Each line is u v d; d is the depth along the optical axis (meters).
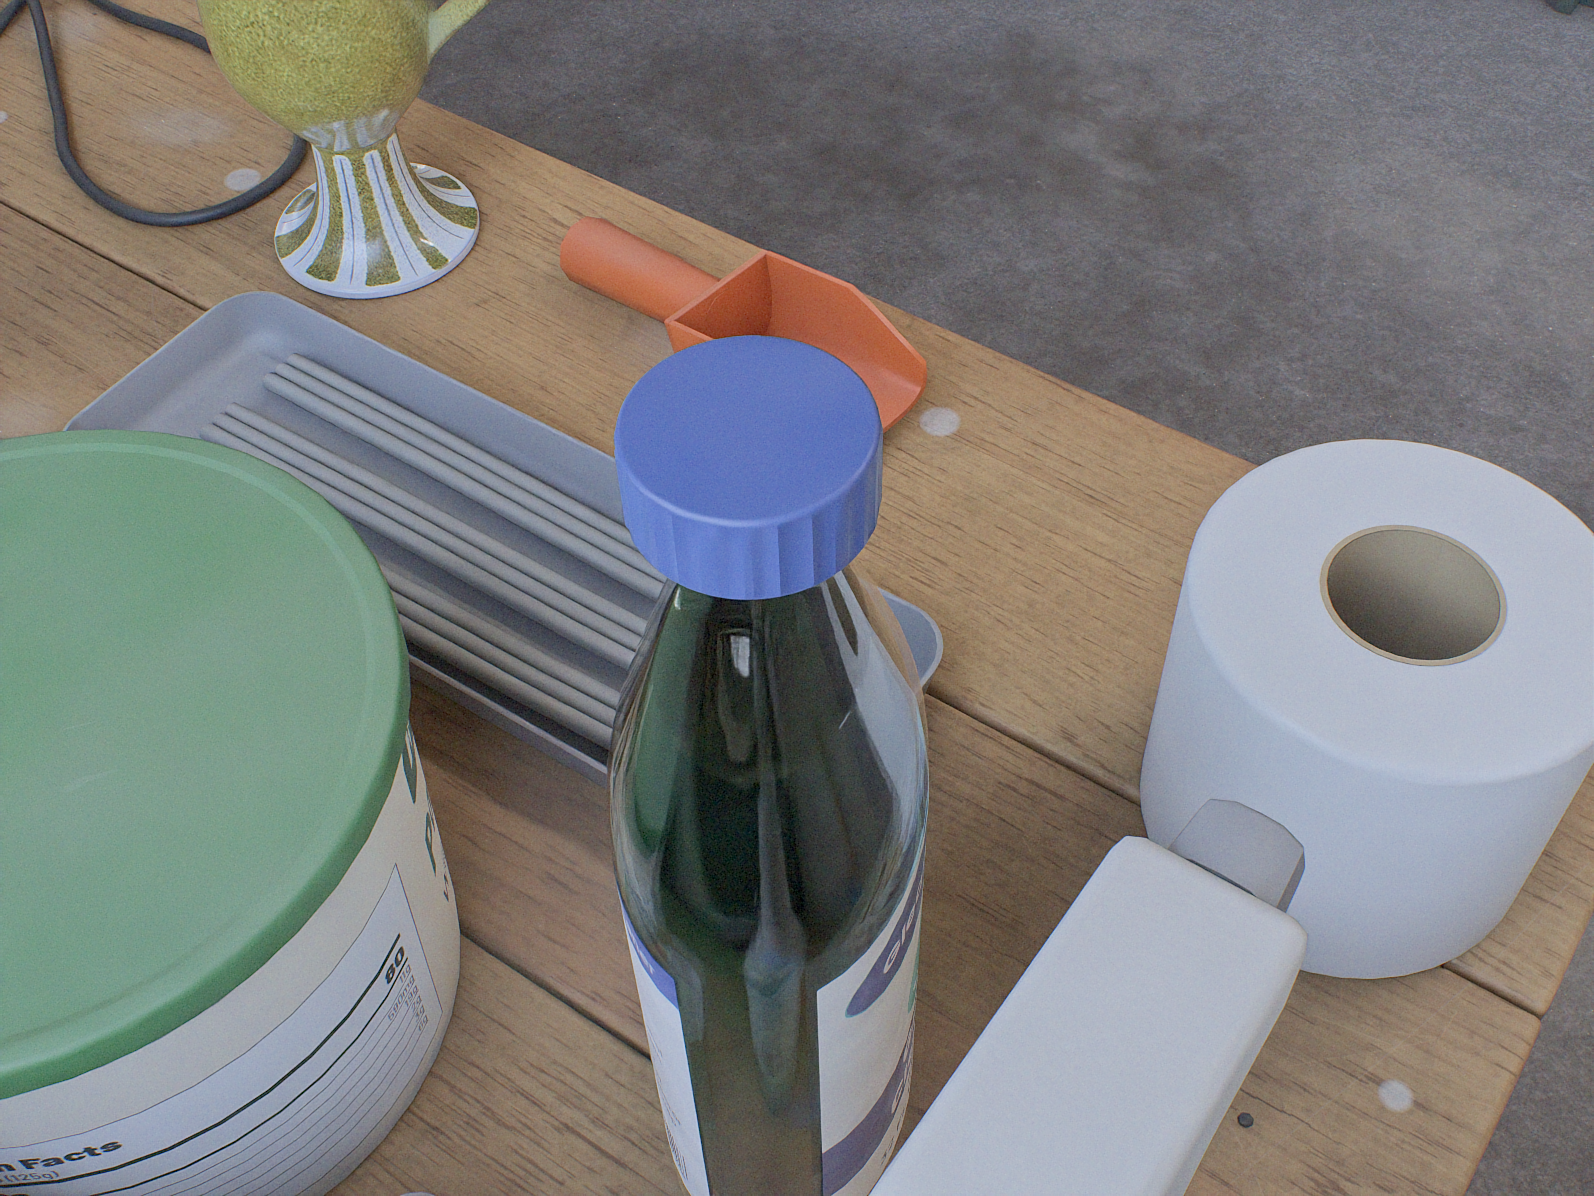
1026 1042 0.200
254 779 0.380
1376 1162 0.454
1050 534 0.591
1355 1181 0.451
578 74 2.120
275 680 0.396
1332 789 0.423
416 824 0.429
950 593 0.576
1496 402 1.744
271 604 0.410
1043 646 0.561
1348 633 0.435
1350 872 0.445
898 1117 0.427
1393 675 0.427
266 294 0.641
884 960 0.344
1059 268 1.882
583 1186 0.455
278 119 0.617
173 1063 0.369
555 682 0.543
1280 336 1.809
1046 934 0.497
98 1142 0.378
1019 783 0.529
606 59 2.138
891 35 2.157
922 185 1.975
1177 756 0.473
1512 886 0.467
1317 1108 0.464
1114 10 2.181
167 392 0.631
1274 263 1.880
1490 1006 0.481
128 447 0.442
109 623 0.408
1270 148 2.003
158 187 0.717
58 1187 0.391
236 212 0.706
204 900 0.362
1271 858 0.221
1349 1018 0.479
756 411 0.276
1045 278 1.873
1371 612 0.482
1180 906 0.213
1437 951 0.477
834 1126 0.378
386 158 0.657
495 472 0.601
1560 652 0.431
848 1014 0.343
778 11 2.195
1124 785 0.528
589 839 0.520
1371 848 0.435
